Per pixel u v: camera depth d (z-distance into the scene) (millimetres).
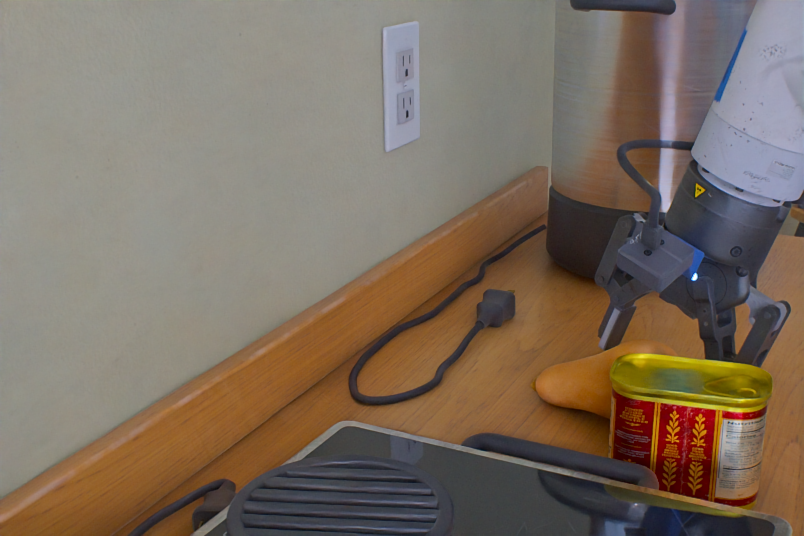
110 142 652
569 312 1031
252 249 810
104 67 638
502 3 1213
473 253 1160
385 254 1019
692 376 690
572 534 585
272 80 806
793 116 663
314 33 852
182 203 725
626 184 1053
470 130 1173
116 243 669
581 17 1041
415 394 851
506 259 1191
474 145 1189
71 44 611
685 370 699
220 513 611
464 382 880
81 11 614
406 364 917
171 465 709
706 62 1007
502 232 1235
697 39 999
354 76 921
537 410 828
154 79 682
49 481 610
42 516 602
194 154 730
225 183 768
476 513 607
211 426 747
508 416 819
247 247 804
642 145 741
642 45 1007
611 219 1069
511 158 1302
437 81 1078
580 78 1058
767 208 698
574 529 589
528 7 1292
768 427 793
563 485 636
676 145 752
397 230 1037
